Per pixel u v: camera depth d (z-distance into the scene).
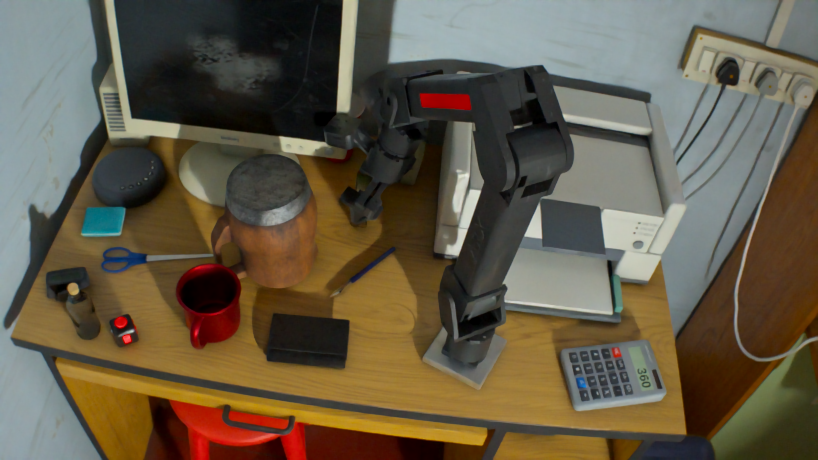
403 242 1.152
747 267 1.373
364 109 1.295
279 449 1.652
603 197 1.031
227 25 0.971
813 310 1.084
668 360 1.044
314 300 1.056
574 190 1.034
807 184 1.158
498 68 1.205
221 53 1.007
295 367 0.975
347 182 1.231
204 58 1.015
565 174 1.055
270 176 0.972
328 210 1.182
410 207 1.207
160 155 1.229
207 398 1.038
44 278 1.020
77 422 1.289
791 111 1.189
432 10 1.135
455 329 0.929
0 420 0.956
